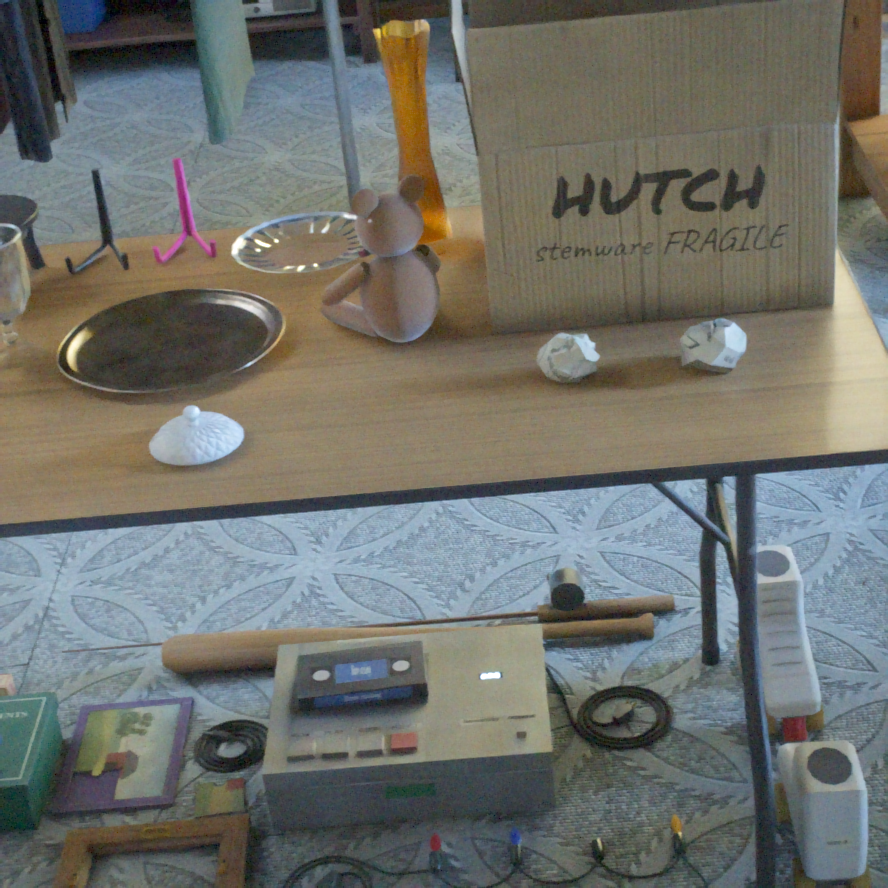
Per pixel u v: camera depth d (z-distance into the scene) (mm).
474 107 2009
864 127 4124
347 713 2571
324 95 5339
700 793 2514
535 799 2496
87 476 1956
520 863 2414
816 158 2047
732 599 2910
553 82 1991
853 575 2935
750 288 2126
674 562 3018
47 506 1908
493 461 1898
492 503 3240
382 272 2098
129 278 2417
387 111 5158
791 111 2017
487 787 2485
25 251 2466
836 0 1939
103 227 2485
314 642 2731
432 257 2153
